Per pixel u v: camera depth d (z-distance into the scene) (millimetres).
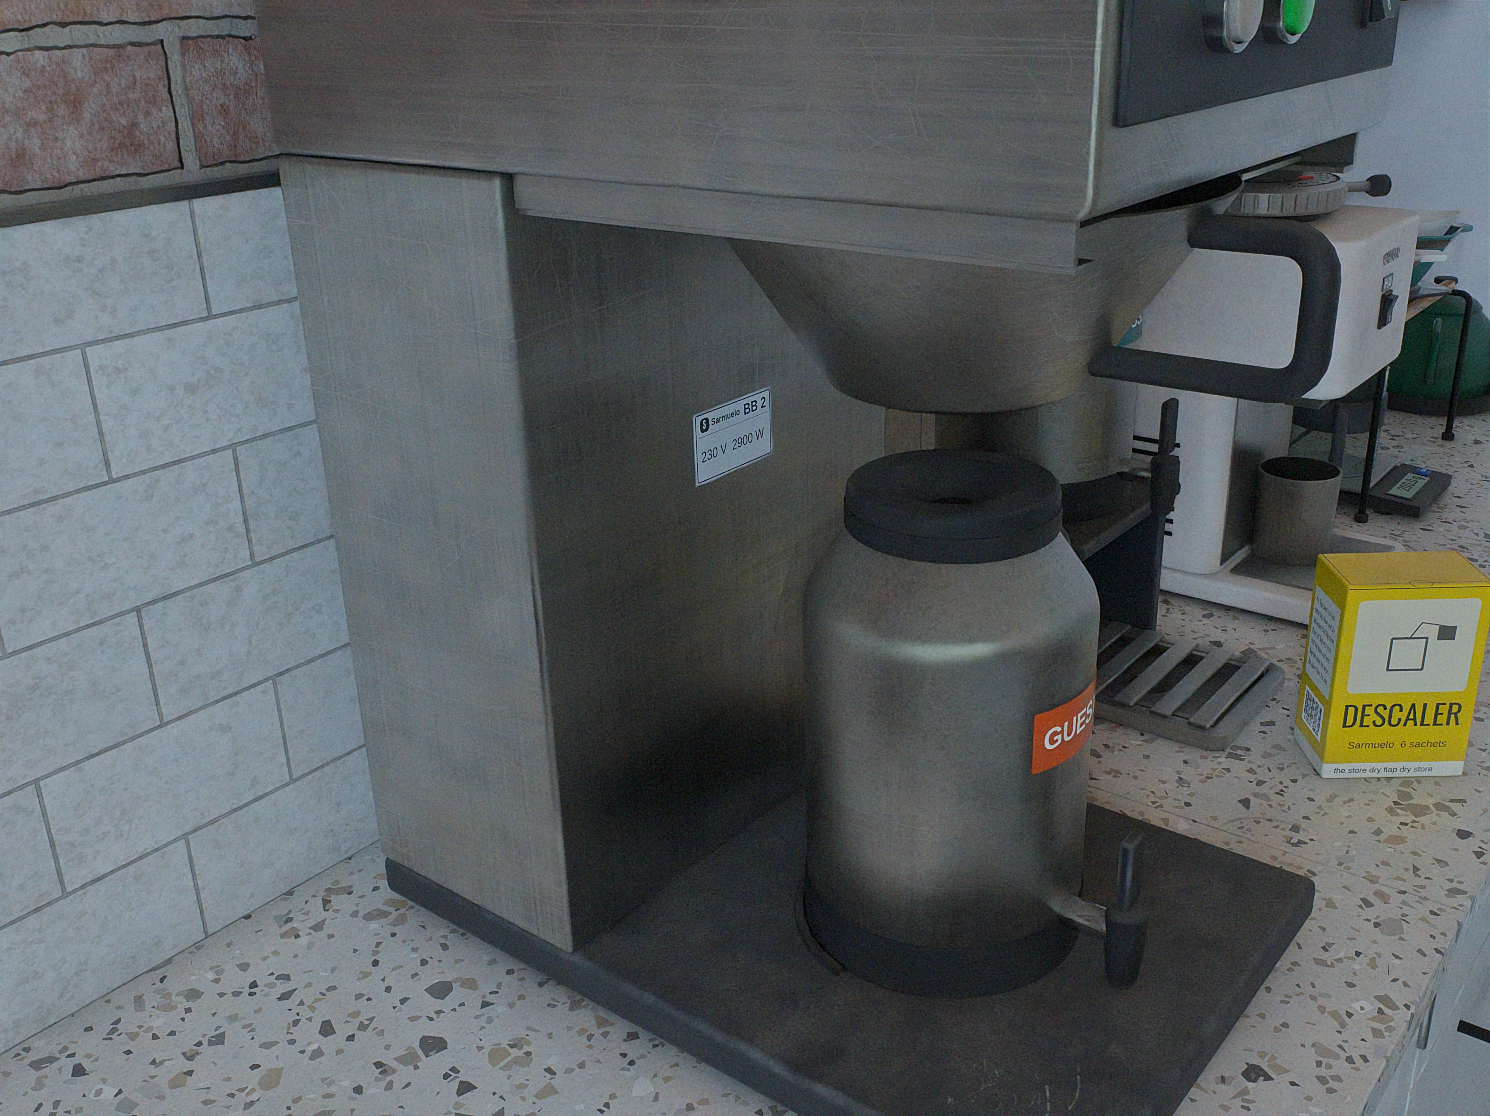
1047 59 465
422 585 781
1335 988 816
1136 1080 706
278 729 898
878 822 738
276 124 732
